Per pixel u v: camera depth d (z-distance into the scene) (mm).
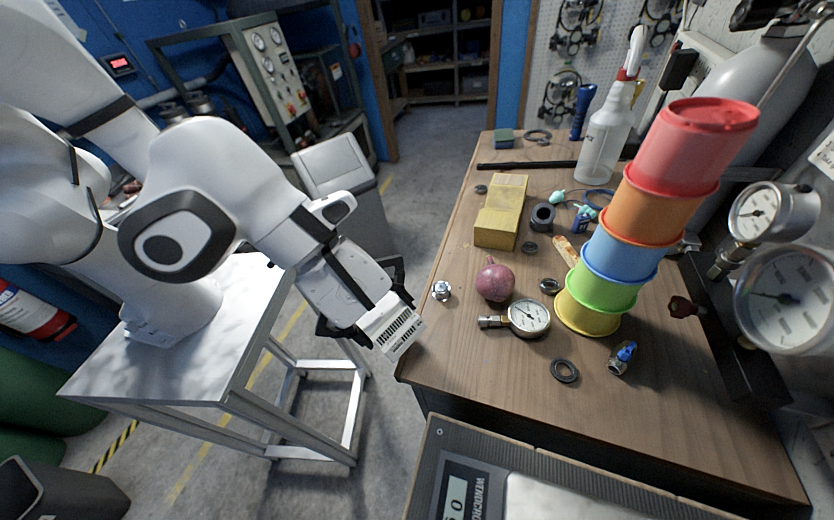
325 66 2211
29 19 220
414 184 2566
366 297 376
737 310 302
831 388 291
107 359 604
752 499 336
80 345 1507
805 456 310
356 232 1595
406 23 3378
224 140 270
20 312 1198
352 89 2345
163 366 568
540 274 561
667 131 252
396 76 4265
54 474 1028
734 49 510
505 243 603
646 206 293
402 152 3079
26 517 871
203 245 274
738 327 325
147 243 261
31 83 241
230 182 273
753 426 348
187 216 263
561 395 405
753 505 349
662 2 1571
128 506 1141
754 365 296
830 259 225
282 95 1604
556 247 598
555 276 552
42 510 901
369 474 1097
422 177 2631
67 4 1313
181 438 1309
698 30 632
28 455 1221
